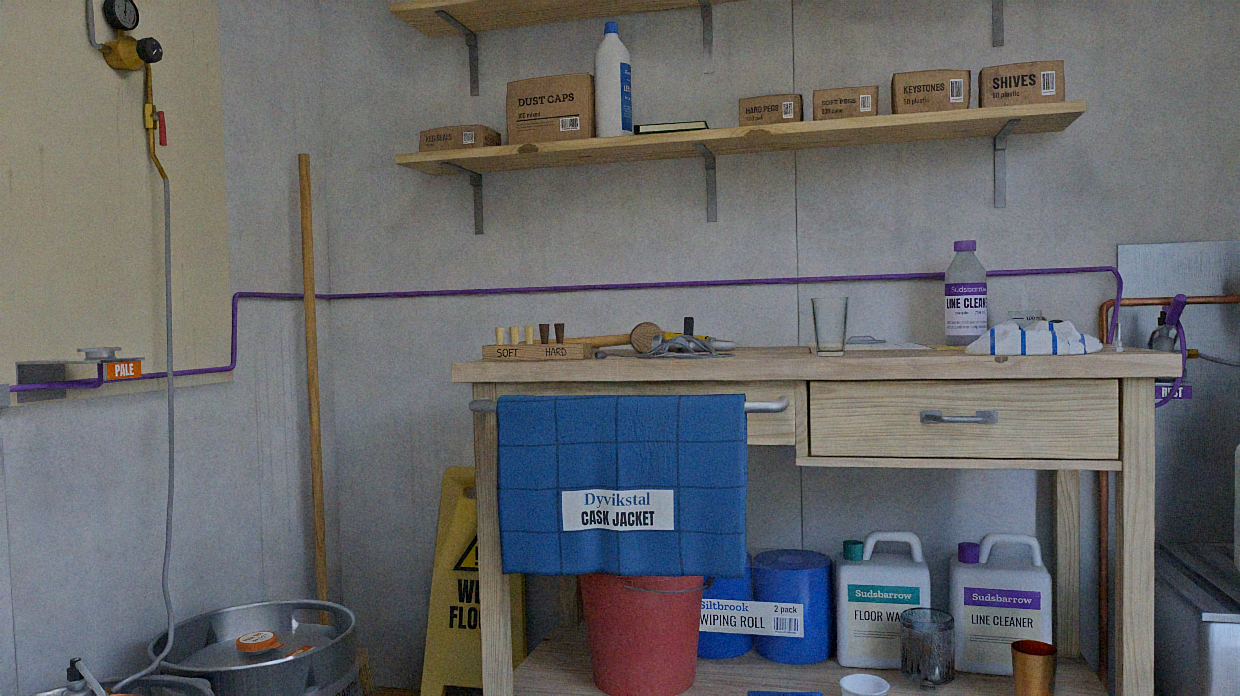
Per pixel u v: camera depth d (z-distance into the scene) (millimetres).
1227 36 1757
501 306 2177
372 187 2251
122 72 1616
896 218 1934
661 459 1457
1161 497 1819
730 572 1432
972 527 1925
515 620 2112
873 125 1732
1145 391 1355
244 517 1960
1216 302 1760
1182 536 1812
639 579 1638
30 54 1431
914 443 1450
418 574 2271
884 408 1459
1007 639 1731
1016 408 1408
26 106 1423
